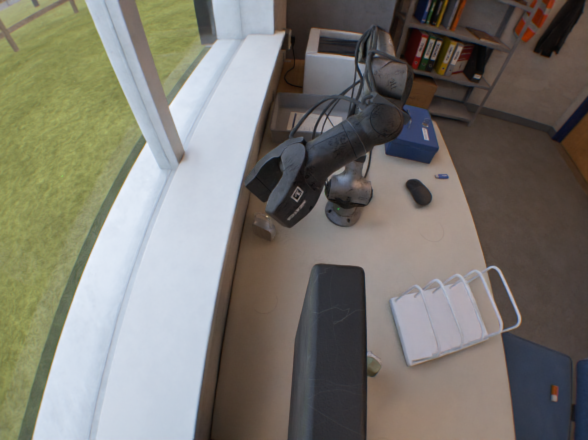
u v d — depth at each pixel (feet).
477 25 5.672
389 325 2.034
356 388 0.438
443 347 1.883
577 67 5.785
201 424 1.428
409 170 2.941
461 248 2.428
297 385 0.701
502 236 5.429
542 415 2.269
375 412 1.688
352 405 0.422
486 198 6.013
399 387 1.781
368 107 1.214
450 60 5.995
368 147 1.309
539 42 5.417
